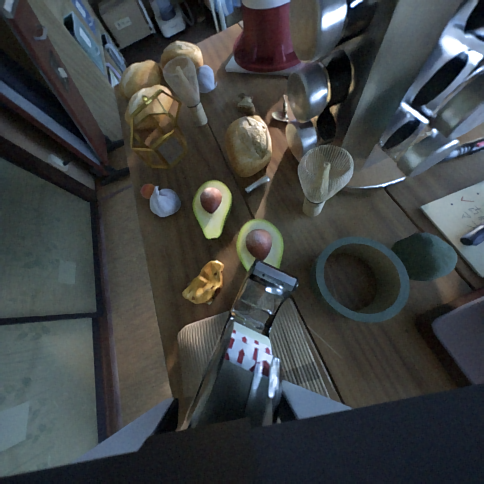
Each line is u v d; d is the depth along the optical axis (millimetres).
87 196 1297
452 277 222
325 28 134
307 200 248
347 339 221
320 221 276
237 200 316
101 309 1053
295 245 271
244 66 412
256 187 305
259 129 304
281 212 293
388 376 203
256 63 401
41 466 636
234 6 1627
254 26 365
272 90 391
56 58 955
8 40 955
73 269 1002
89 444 779
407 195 264
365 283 237
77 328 927
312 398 63
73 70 1130
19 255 805
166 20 1863
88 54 1155
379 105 182
